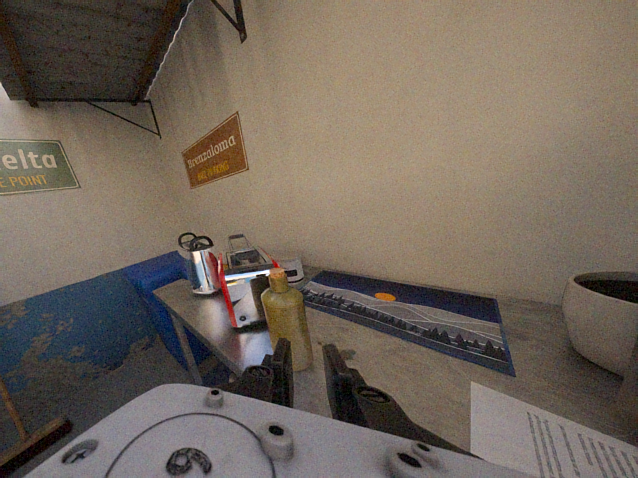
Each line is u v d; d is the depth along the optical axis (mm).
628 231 313
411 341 357
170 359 1390
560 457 195
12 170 1038
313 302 532
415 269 541
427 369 303
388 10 427
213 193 1166
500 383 267
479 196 415
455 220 453
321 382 314
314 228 735
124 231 1399
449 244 474
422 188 477
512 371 277
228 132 904
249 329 474
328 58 534
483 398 254
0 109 1007
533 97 336
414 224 511
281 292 327
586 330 263
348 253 668
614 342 242
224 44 771
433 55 401
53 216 1151
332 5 493
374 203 563
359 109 520
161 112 1320
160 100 1279
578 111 312
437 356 321
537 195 364
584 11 287
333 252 708
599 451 194
